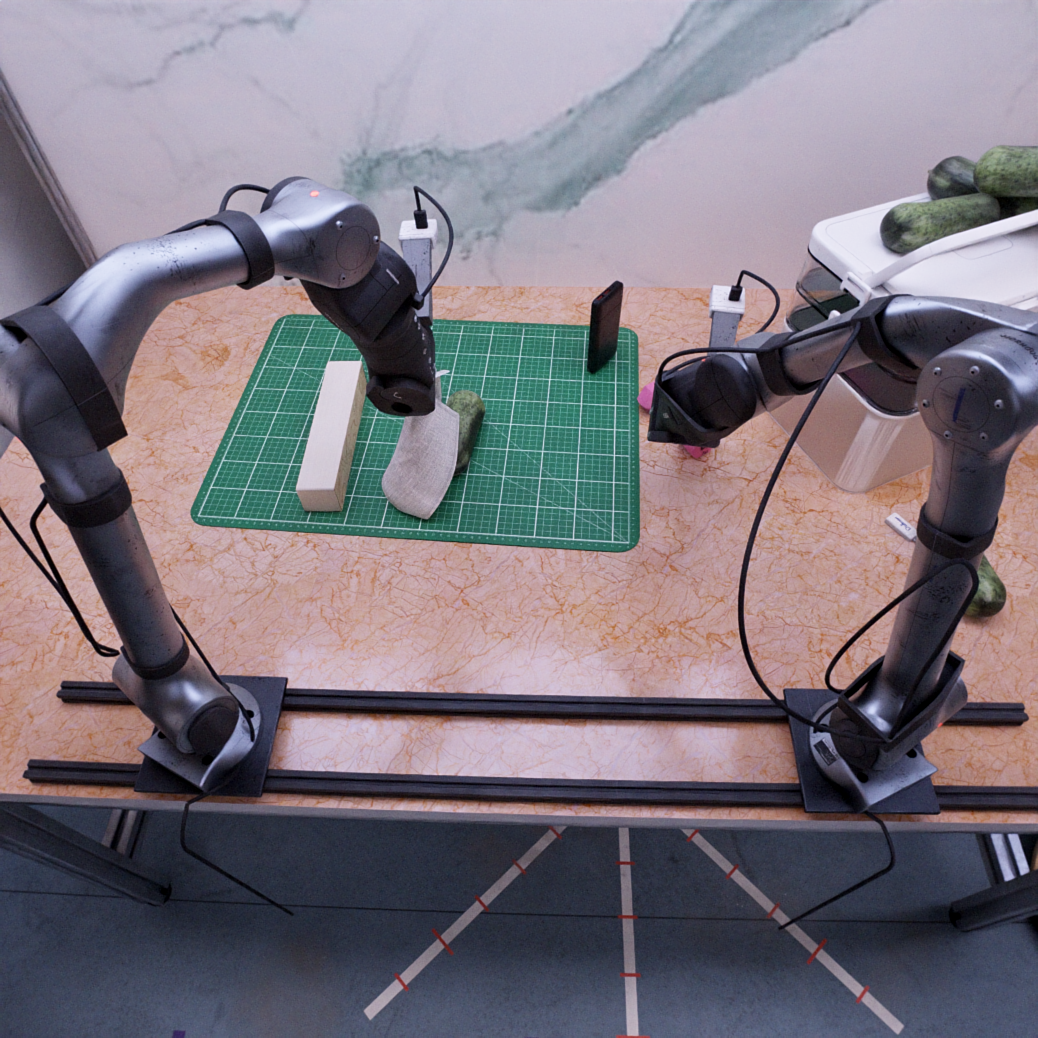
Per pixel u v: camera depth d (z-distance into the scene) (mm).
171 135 1086
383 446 1060
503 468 1031
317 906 1442
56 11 954
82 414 437
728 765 779
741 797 739
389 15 951
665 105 1030
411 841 1513
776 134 1056
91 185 1153
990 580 844
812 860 1473
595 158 1096
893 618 880
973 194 832
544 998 1341
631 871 1470
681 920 1414
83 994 1353
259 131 1078
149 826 1537
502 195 1149
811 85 1001
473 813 759
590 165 1105
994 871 1274
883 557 933
